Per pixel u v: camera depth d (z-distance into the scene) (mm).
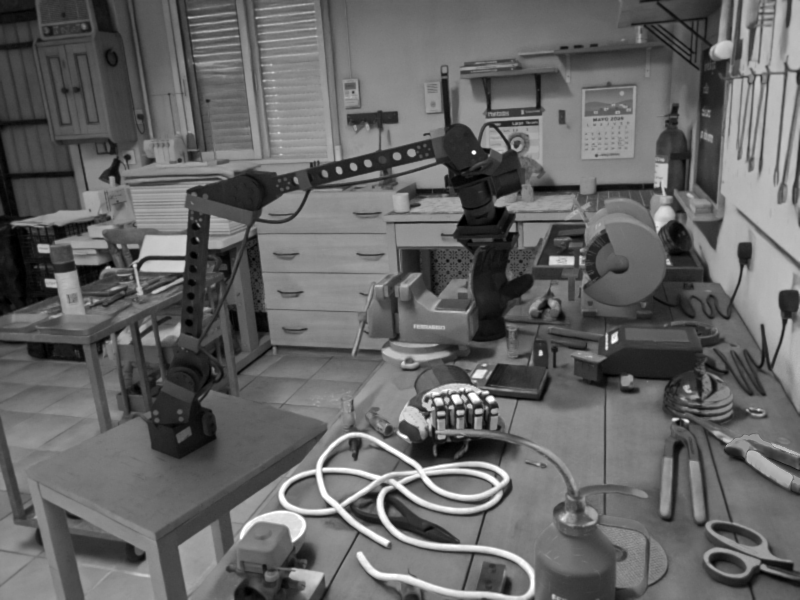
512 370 1137
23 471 2745
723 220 1726
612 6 3212
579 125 3408
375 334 1274
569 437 942
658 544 706
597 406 1029
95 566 2129
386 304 1249
